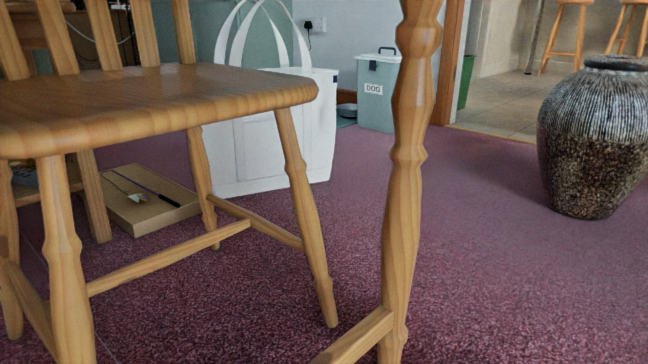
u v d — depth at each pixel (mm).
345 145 1794
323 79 1301
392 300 600
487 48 3652
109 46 692
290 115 605
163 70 720
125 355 695
